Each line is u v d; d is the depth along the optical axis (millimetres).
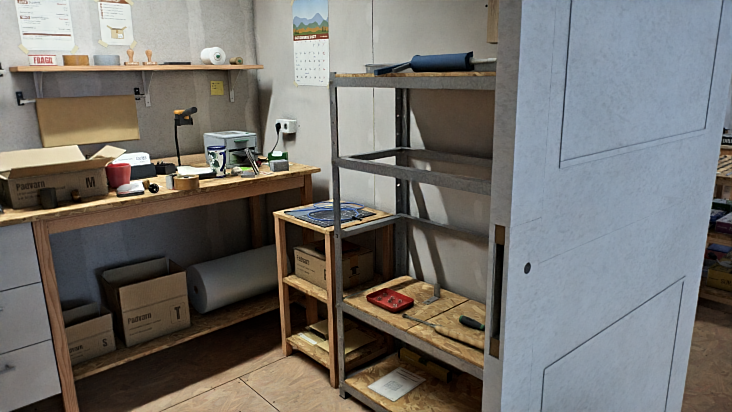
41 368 1996
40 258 1934
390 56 2254
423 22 2088
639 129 1061
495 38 1753
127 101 2536
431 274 2303
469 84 1497
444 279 2250
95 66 2315
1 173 2102
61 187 2048
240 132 2822
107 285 2390
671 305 1375
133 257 2773
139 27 2598
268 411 2197
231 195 2422
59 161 2249
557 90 841
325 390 2335
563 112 861
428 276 2319
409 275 2409
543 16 780
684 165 1257
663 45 1064
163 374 2482
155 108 2717
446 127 2095
